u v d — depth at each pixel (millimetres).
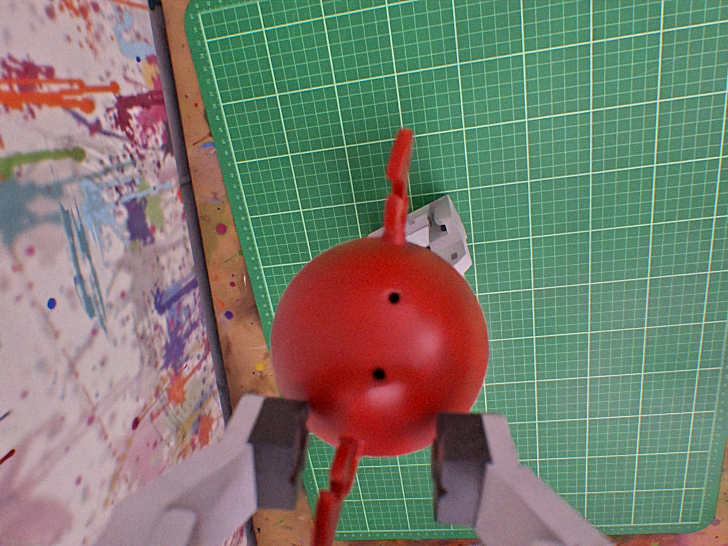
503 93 379
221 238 455
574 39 359
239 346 499
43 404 273
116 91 338
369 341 97
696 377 452
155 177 389
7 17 247
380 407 101
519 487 85
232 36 385
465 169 404
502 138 391
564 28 357
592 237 413
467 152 399
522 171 399
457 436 98
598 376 463
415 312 101
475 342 117
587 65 364
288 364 110
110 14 330
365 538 580
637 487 507
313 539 83
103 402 326
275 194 431
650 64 359
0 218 245
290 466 95
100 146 322
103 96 324
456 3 359
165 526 74
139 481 367
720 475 490
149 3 389
